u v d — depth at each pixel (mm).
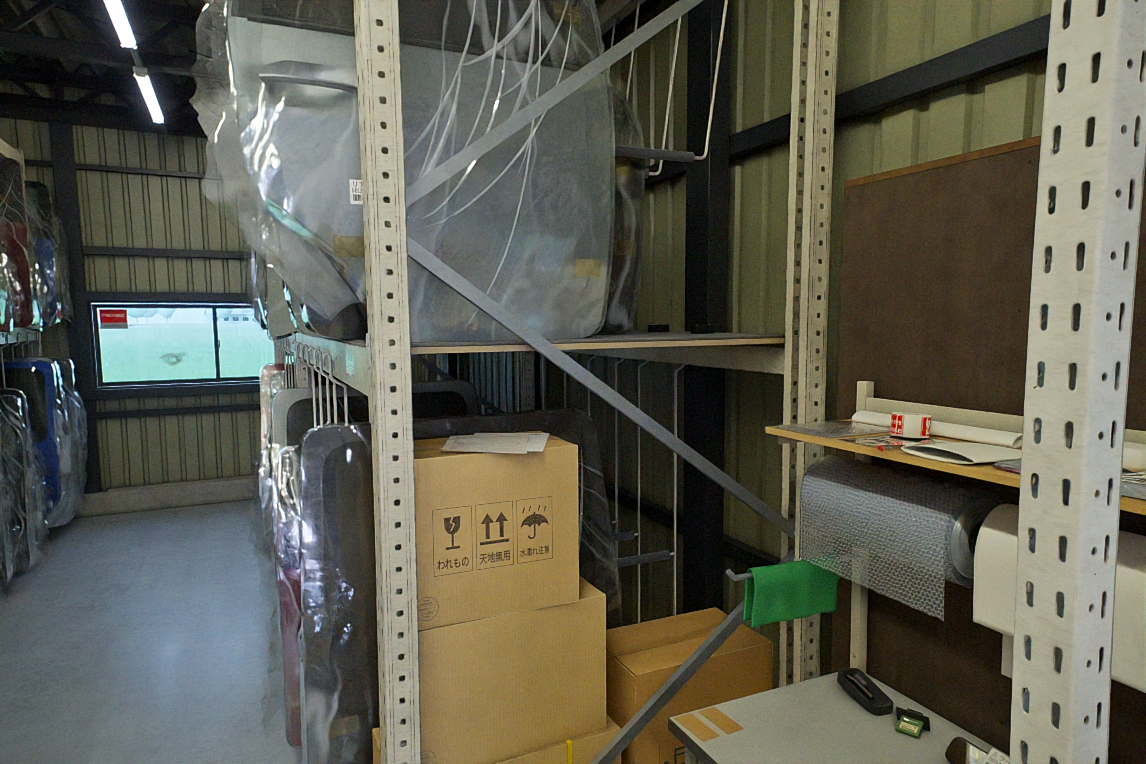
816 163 1997
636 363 3421
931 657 1827
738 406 2737
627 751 2102
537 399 4350
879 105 2015
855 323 1988
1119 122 598
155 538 5968
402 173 1538
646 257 3261
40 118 6271
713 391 2670
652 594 3390
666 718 2092
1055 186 632
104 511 6692
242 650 3947
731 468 2772
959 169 1692
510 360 4963
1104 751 665
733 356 2383
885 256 1889
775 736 1709
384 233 1533
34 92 6262
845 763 1610
